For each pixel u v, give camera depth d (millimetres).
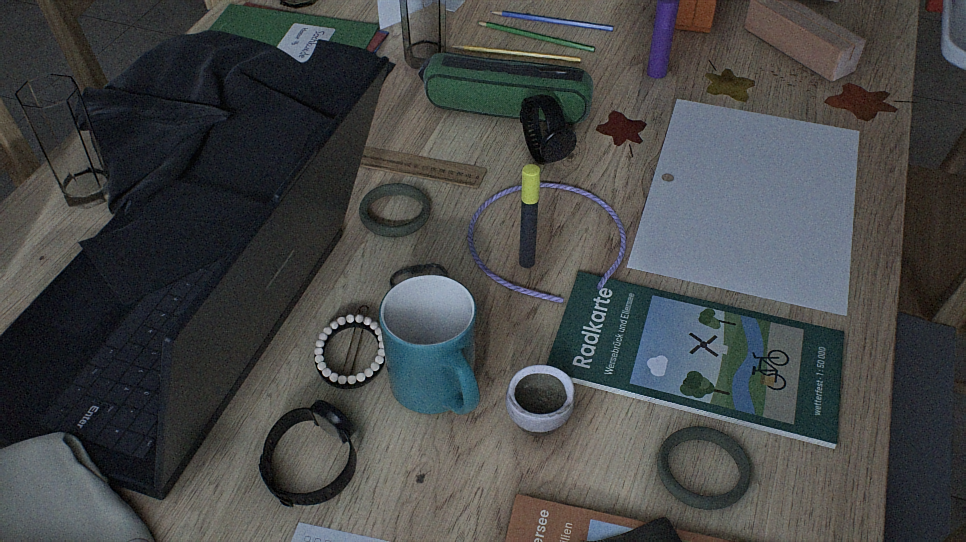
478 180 1000
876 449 769
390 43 1192
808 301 882
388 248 931
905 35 1205
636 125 1072
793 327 852
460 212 969
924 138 2268
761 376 812
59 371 801
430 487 742
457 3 1258
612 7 1254
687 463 759
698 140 1053
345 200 875
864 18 1234
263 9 1225
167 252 898
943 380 1188
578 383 814
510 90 1046
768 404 792
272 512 727
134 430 758
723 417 785
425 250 930
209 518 723
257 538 712
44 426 761
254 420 787
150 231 919
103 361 808
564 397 768
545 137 962
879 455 765
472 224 949
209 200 951
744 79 1136
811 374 814
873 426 785
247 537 712
